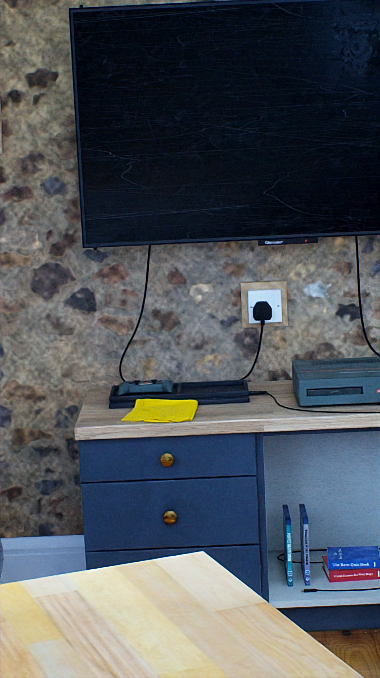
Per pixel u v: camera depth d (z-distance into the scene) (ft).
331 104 11.484
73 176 12.075
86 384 12.394
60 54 11.885
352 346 12.325
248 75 11.446
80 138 11.542
